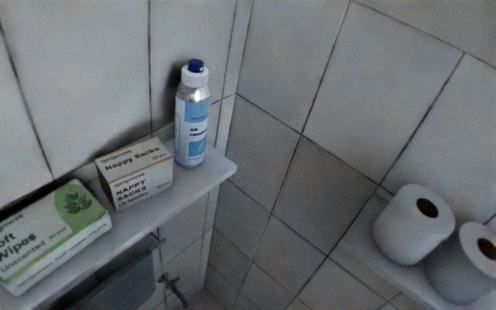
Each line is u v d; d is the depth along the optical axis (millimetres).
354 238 512
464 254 408
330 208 712
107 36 393
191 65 451
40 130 387
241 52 665
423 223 434
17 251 347
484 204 470
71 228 390
